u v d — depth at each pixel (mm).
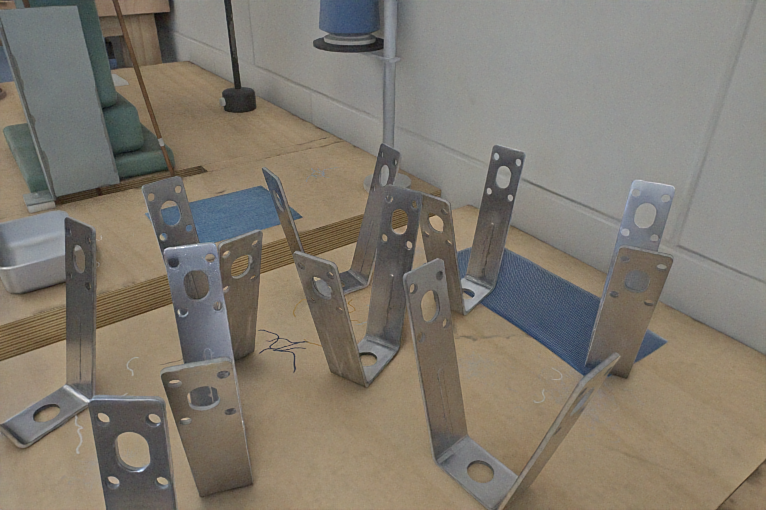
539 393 402
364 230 514
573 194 546
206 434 280
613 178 505
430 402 336
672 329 467
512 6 539
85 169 649
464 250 573
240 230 604
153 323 466
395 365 425
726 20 396
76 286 371
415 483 337
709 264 458
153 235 594
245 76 1087
